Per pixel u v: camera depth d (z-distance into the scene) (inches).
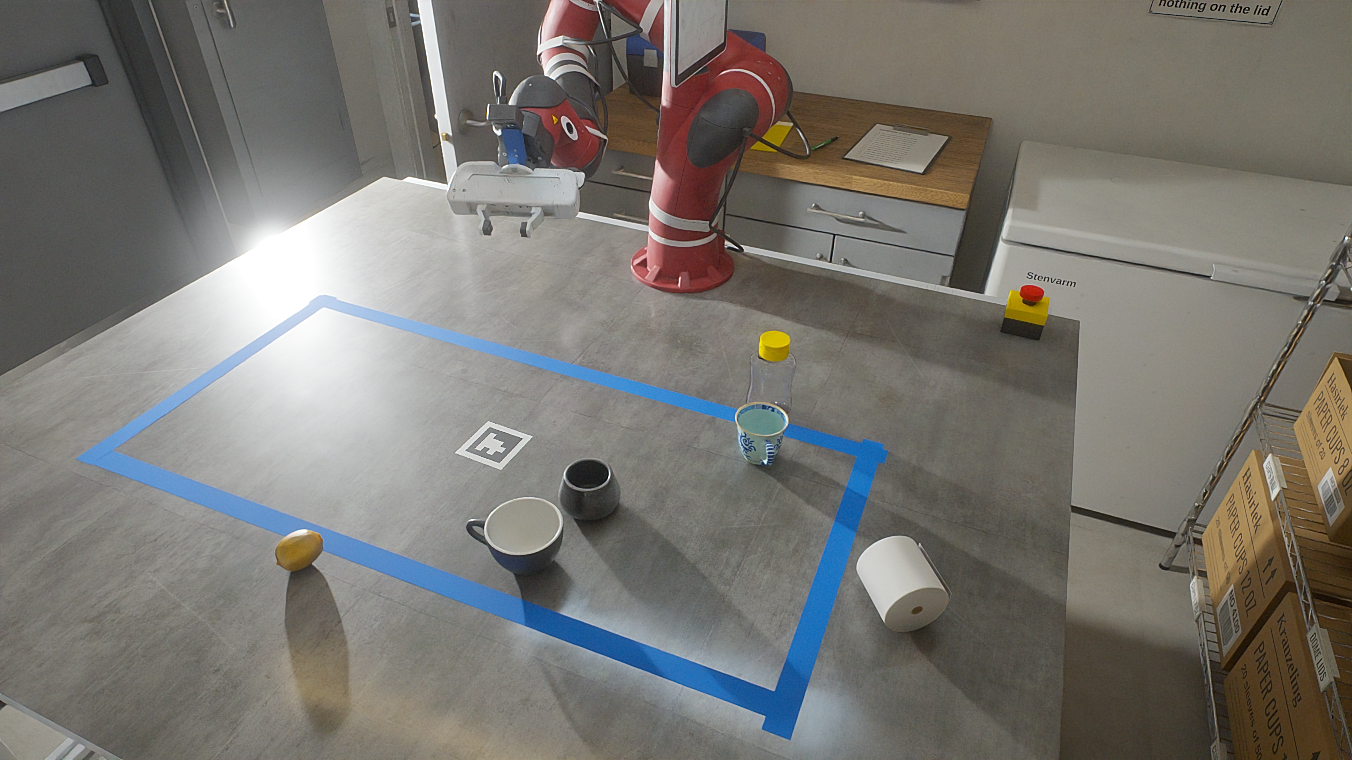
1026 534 42.73
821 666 36.26
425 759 32.63
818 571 40.55
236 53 97.38
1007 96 95.64
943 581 37.27
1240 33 84.00
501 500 44.22
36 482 44.87
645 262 64.45
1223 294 73.88
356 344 55.97
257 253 66.19
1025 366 54.90
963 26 93.30
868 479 45.89
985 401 51.77
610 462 46.76
